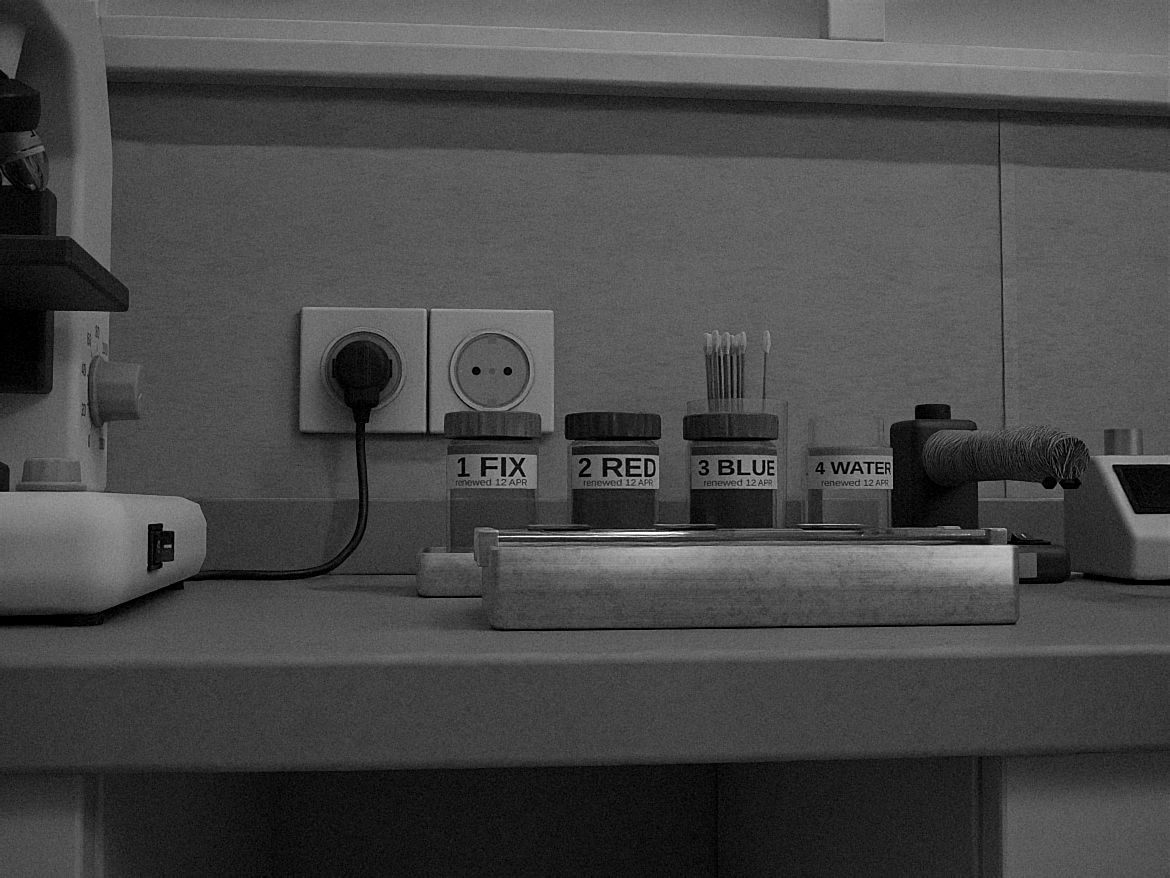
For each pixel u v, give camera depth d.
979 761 0.464
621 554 0.485
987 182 0.949
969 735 0.421
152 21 0.948
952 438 0.787
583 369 0.912
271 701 0.399
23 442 0.655
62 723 0.392
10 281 0.553
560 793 0.897
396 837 0.884
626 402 0.914
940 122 0.948
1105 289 0.955
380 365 0.864
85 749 0.392
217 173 0.892
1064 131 0.957
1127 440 0.817
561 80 0.896
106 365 0.693
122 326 0.881
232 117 0.895
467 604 0.612
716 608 0.488
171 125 0.890
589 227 0.917
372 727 0.402
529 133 0.916
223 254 0.890
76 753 0.392
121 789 0.458
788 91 0.915
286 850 0.876
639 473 0.695
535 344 0.900
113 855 0.446
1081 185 0.957
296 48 0.878
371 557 0.873
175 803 0.551
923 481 0.811
